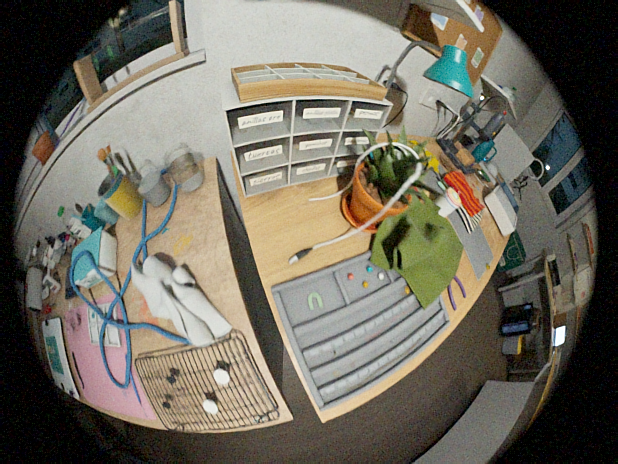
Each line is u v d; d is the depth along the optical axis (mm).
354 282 283
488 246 374
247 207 323
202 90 233
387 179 204
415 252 256
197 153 370
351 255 307
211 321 225
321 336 242
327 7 126
